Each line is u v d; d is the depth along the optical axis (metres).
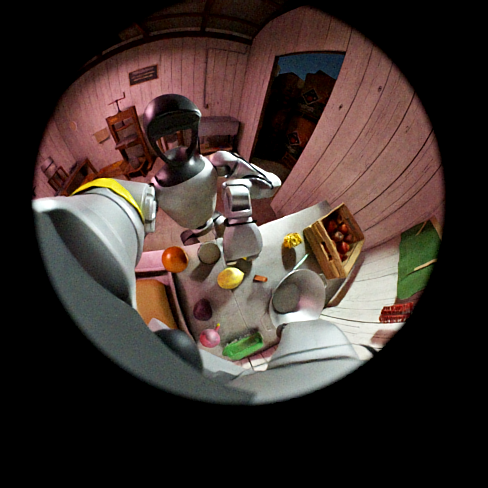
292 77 1.385
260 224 1.439
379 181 0.305
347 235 0.453
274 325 0.171
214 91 1.403
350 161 0.483
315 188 0.853
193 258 0.358
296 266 0.379
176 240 1.118
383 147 0.223
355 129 0.365
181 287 0.279
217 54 0.767
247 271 0.361
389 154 0.197
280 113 2.291
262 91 1.072
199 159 0.294
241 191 0.212
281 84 1.723
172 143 1.677
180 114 0.116
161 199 0.226
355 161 0.446
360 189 0.451
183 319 0.185
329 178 0.691
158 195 0.221
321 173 0.758
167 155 0.196
